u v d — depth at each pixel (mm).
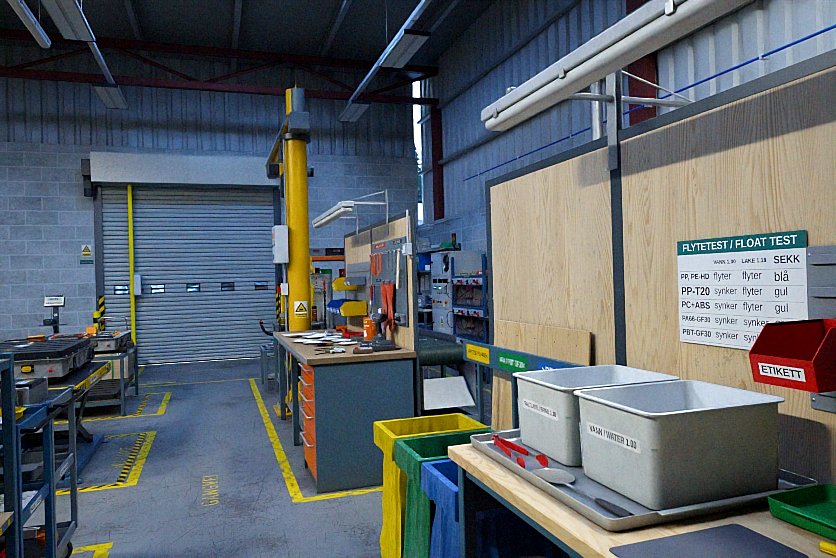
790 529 1192
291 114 6308
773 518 1246
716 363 1711
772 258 1523
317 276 8073
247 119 11662
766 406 1368
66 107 10689
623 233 2084
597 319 2238
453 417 2979
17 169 10343
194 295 11159
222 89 10343
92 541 3390
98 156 10289
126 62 11001
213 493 4113
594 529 1217
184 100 11344
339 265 12082
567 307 2426
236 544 3299
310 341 5051
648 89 5940
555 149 7748
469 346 2962
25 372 4292
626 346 2084
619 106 2115
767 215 1541
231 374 9496
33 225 10410
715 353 1713
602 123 6177
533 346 2631
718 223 1691
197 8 9250
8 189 10298
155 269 10953
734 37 5092
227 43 10628
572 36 7322
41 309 10435
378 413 4186
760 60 4856
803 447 1463
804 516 1164
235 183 10989
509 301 2903
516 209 2812
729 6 1204
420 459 2252
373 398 4176
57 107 10657
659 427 1277
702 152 1740
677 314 1850
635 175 2017
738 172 1623
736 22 5088
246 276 11453
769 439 1373
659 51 5918
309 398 4276
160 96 11176
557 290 2494
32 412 2709
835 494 1311
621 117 2106
